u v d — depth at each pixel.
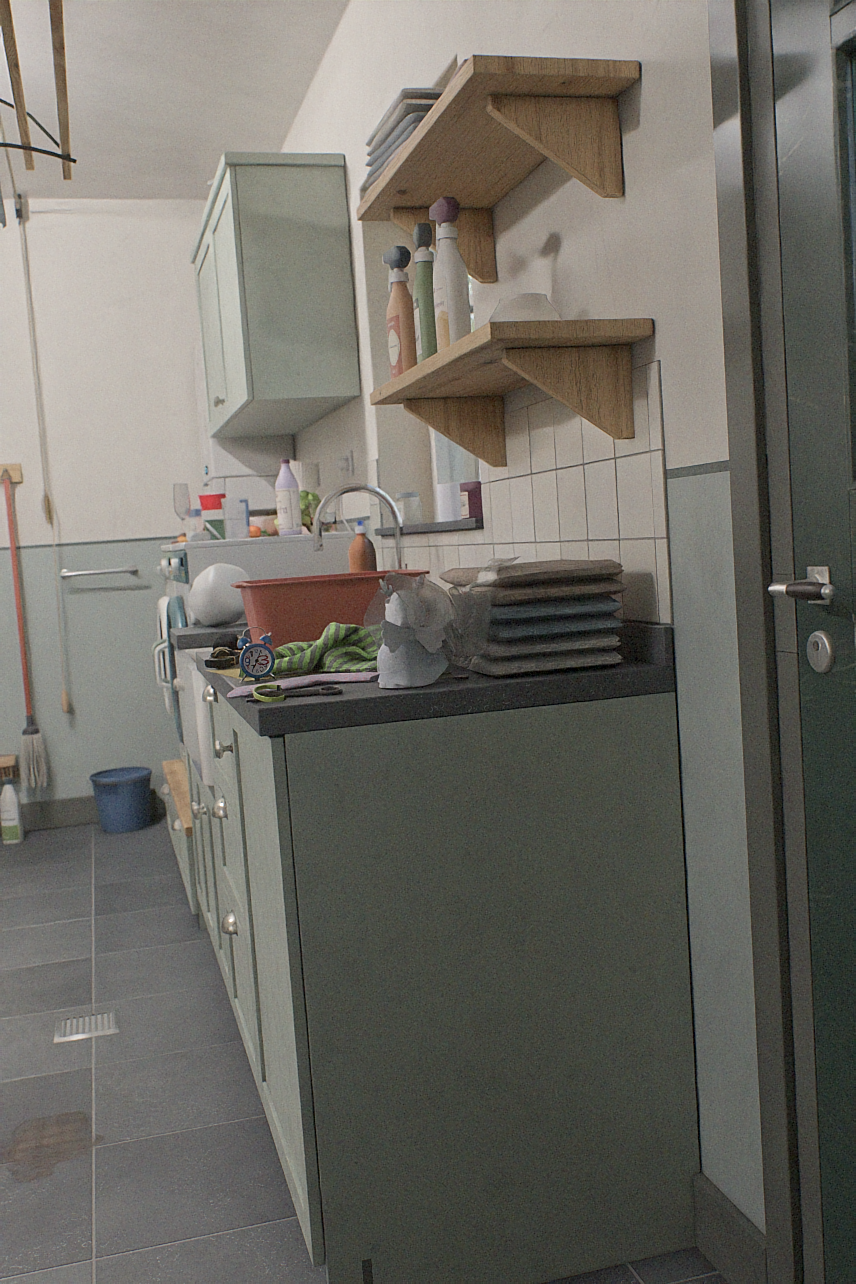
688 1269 1.883
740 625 1.637
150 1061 2.794
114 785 5.061
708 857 1.821
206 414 4.937
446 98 1.862
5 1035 3.007
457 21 2.585
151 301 5.284
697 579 1.777
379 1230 1.799
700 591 1.771
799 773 1.559
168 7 3.419
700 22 1.630
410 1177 1.807
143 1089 2.650
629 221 1.886
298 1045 1.751
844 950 1.497
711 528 1.723
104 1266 1.998
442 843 1.786
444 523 2.925
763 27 1.488
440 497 3.148
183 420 5.351
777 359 1.523
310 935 1.743
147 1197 2.204
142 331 5.282
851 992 1.490
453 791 1.786
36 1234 2.107
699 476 1.743
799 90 1.428
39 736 5.207
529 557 2.432
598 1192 1.889
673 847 1.885
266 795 1.883
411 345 2.404
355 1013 1.768
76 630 5.290
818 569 1.471
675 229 1.747
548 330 1.789
